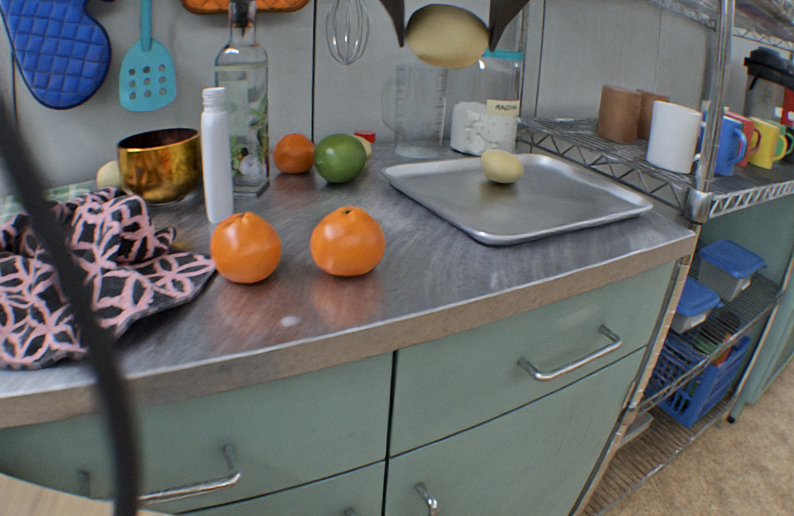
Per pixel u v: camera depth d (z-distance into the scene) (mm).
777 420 1285
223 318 340
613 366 594
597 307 508
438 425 462
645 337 609
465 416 476
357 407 400
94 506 235
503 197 588
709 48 1175
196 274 385
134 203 378
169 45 611
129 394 62
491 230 495
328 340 333
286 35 684
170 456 335
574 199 600
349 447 418
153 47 569
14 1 425
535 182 653
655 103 637
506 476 585
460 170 674
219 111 456
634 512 1063
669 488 1118
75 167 614
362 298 375
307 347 327
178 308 347
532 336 470
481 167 631
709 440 1267
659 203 1320
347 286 390
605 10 932
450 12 286
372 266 398
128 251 379
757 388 1209
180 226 481
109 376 57
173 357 295
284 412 367
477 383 460
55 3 459
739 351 1099
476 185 624
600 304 509
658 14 1014
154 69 575
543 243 480
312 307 360
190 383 297
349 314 355
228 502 388
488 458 539
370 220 394
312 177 634
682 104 1199
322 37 710
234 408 344
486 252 456
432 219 522
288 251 441
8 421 240
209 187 470
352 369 379
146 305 313
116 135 628
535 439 574
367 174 653
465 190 604
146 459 326
